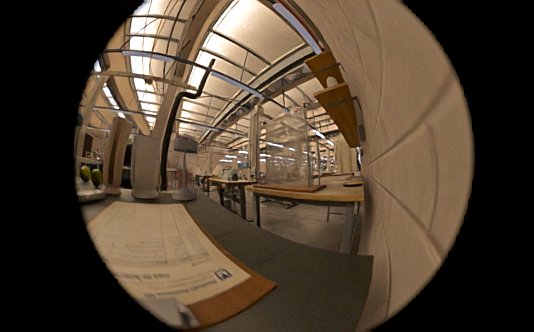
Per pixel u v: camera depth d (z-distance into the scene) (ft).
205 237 0.366
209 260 0.227
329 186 1.753
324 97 1.518
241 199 5.671
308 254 0.303
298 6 0.844
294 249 0.348
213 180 6.474
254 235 0.473
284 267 0.246
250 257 0.297
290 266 0.249
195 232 0.384
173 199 0.866
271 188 1.776
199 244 0.301
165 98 6.905
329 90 1.341
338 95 1.416
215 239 0.386
